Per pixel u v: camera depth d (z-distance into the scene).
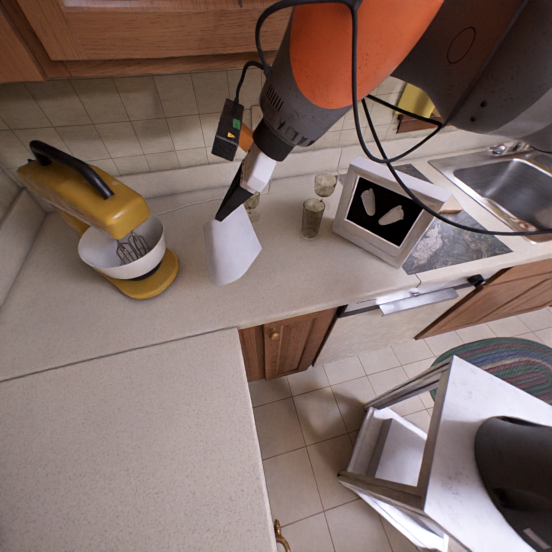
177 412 0.526
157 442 0.495
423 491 0.540
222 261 0.542
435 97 0.305
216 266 0.557
